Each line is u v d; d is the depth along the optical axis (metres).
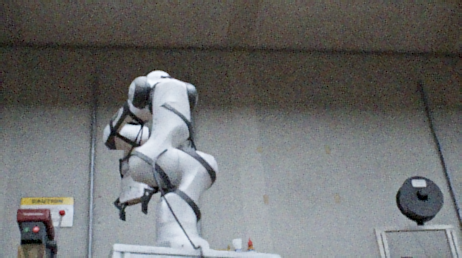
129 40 3.497
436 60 3.791
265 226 3.041
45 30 3.372
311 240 3.033
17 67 3.360
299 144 3.327
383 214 3.162
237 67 3.555
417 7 3.473
